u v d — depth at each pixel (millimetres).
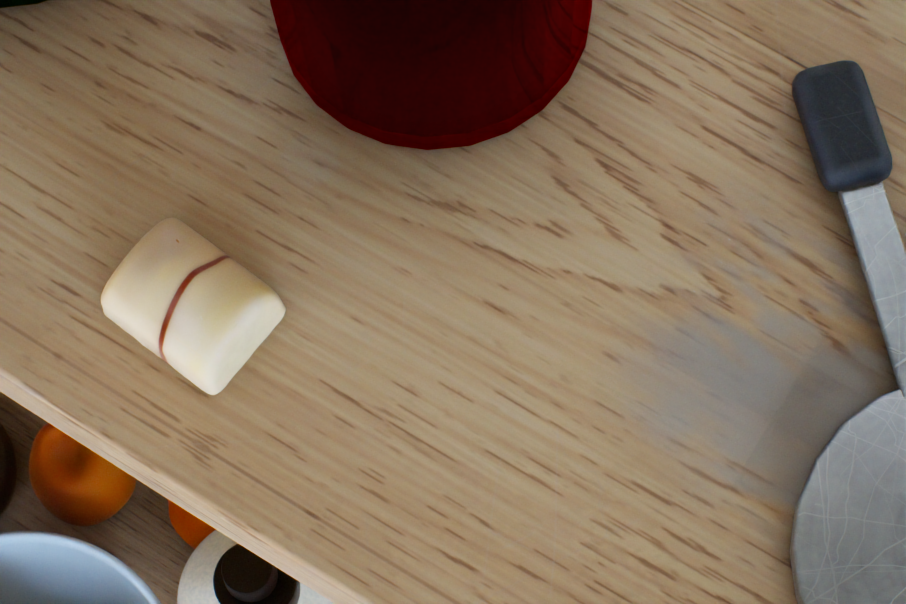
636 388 451
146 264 448
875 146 454
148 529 981
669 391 450
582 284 459
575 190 466
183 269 448
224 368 449
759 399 449
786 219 462
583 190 466
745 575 437
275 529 444
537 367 453
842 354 452
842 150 454
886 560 430
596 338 455
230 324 444
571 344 455
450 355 455
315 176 469
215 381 449
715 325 455
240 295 446
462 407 451
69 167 472
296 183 469
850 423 440
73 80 479
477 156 469
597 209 464
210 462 449
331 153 471
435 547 441
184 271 447
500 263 461
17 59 482
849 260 458
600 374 452
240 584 791
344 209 466
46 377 456
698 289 458
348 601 444
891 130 468
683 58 475
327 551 442
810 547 432
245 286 448
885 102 470
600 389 451
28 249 466
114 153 473
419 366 454
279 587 811
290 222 466
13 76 480
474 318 457
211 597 832
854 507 434
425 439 449
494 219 464
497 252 462
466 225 464
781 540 439
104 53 481
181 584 845
